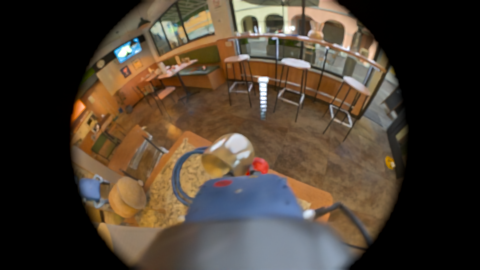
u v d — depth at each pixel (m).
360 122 1.210
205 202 0.078
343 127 1.226
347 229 0.525
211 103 1.940
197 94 2.270
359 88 0.605
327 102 1.486
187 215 0.062
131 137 0.577
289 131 1.339
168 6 1.050
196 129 1.602
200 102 2.034
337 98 1.308
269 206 0.064
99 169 0.734
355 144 1.029
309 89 1.457
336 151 1.053
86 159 0.555
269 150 1.232
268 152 1.219
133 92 2.854
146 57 2.630
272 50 3.399
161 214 0.294
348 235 0.481
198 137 0.488
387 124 1.018
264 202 0.070
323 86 1.342
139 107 2.858
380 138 0.933
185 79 2.383
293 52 3.026
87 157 0.597
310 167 1.027
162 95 1.677
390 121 1.028
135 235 0.126
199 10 1.822
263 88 1.209
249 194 0.084
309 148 1.156
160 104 2.445
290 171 1.050
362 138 1.044
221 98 1.986
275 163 1.131
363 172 0.793
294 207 0.061
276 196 0.077
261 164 0.305
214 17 1.189
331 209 0.064
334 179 0.880
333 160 1.002
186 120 1.777
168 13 1.546
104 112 2.631
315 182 0.923
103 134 0.870
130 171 1.317
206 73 1.881
